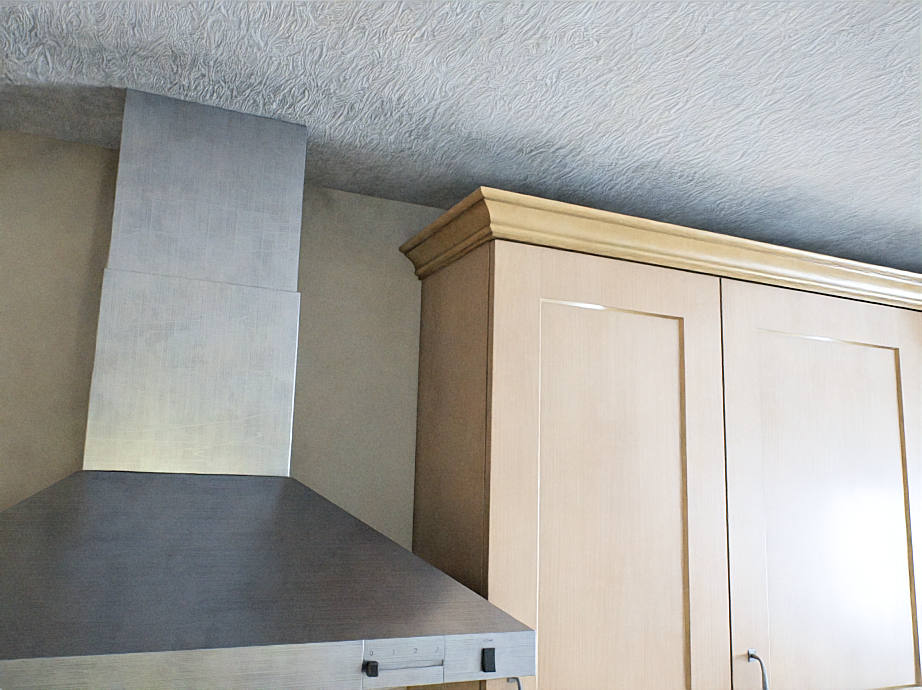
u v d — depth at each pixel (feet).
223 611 3.171
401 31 3.390
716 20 3.247
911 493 5.542
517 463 4.279
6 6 3.290
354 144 4.535
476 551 4.252
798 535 5.079
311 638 3.188
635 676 4.425
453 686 4.351
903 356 5.711
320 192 5.197
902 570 5.429
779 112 4.013
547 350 4.488
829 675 5.020
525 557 4.218
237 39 3.488
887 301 5.694
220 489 3.748
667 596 4.591
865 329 5.584
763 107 3.966
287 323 4.091
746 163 4.643
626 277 4.767
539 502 4.328
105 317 3.731
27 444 4.288
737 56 3.510
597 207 5.436
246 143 4.153
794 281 5.294
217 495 3.709
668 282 4.897
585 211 4.505
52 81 3.907
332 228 5.196
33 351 4.364
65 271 4.489
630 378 4.702
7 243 4.386
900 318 5.757
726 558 4.780
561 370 4.508
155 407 3.767
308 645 3.156
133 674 2.884
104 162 4.660
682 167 4.726
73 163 4.588
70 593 3.031
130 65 3.734
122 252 3.819
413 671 3.320
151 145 3.948
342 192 5.261
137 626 2.997
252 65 3.703
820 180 4.862
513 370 4.350
